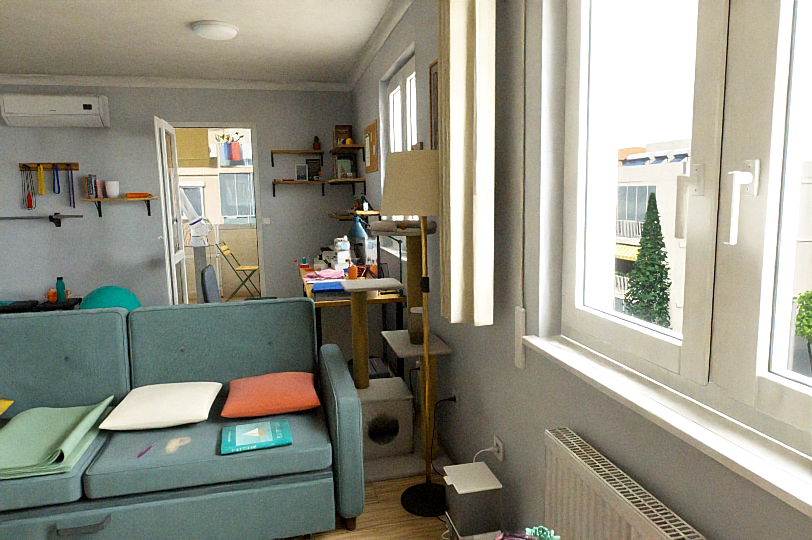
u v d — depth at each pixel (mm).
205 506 2132
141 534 2090
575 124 1679
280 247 6072
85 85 5435
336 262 4916
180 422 2318
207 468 2110
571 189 1721
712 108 1151
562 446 1520
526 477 2015
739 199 1096
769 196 1031
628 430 1392
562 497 1540
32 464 1990
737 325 1116
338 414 2228
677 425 1146
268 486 2194
